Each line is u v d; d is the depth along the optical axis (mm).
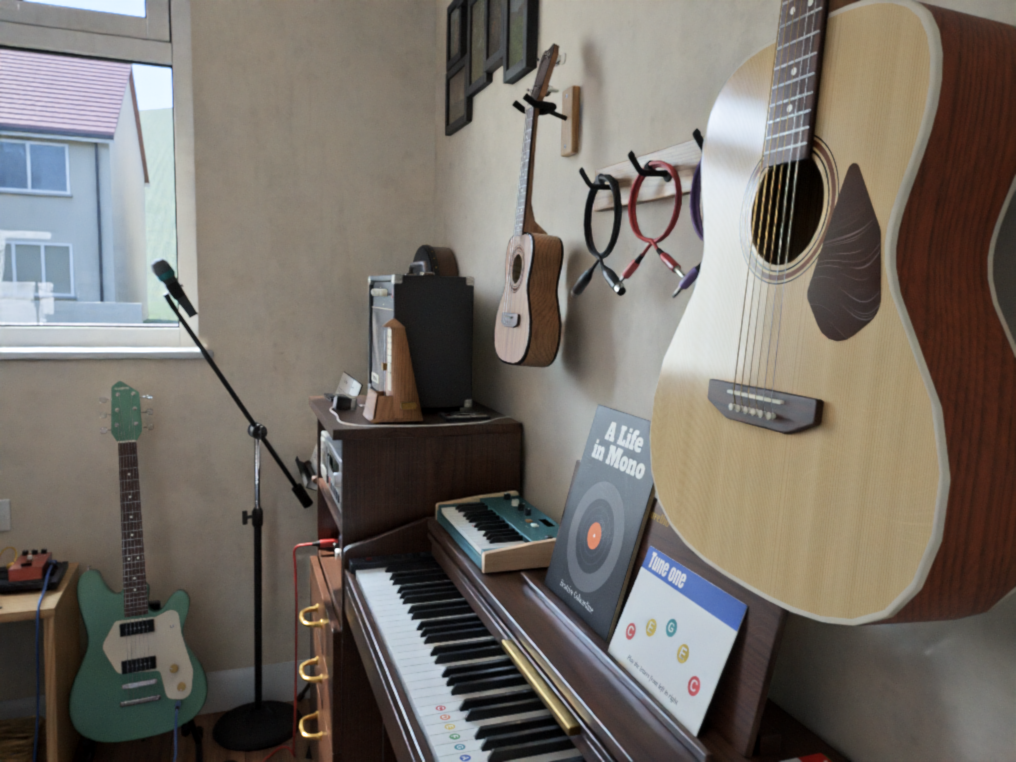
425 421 1722
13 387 2187
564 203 1543
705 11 1085
